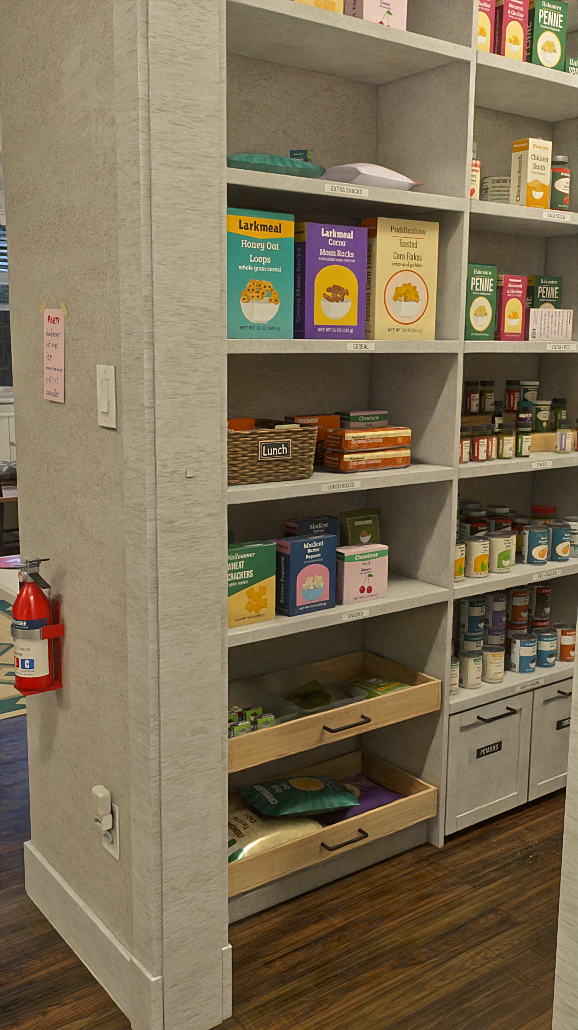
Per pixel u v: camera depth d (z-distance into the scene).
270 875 2.451
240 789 2.691
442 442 2.647
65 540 2.183
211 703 1.957
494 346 2.640
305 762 2.940
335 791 2.675
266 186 2.131
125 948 2.127
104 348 1.928
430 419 2.676
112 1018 2.113
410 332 2.506
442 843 2.830
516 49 2.610
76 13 1.879
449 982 2.241
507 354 3.204
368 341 2.371
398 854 2.787
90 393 2.001
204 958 2.046
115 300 1.869
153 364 1.772
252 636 2.295
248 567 2.309
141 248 1.724
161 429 1.794
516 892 2.605
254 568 2.321
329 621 2.433
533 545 2.958
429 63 2.496
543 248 3.230
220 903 2.049
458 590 2.702
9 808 3.035
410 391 2.729
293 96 2.559
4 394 7.089
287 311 2.268
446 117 2.521
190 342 1.803
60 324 2.085
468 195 2.503
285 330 2.272
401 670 2.841
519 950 2.360
